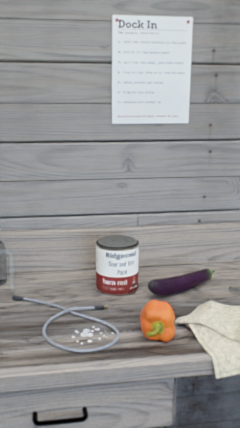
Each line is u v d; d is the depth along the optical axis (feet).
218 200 4.823
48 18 4.169
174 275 4.530
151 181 4.670
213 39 4.424
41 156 4.452
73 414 3.192
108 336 3.419
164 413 3.298
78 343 3.324
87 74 4.334
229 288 4.240
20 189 4.498
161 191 4.710
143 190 4.680
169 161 4.647
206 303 3.789
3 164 4.418
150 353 3.202
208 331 3.399
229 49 4.469
